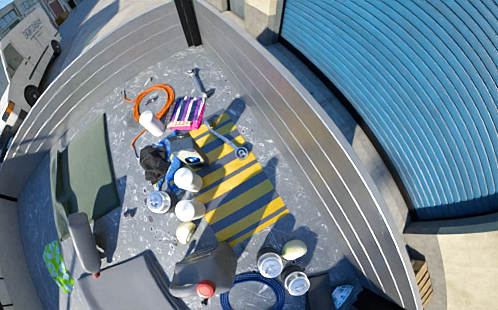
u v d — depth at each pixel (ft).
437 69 1.873
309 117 1.207
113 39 1.816
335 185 1.317
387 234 0.857
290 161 2.046
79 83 1.916
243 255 1.805
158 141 2.284
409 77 2.740
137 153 2.215
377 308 1.039
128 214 1.847
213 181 2.105
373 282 1.226
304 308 1.522
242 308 1.539
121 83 2.679
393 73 3.144
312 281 1.623
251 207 2.005
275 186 2.101
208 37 2.347
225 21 1.512
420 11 1.427
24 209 1.513
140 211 1.934
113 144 2.259
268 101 1.728
